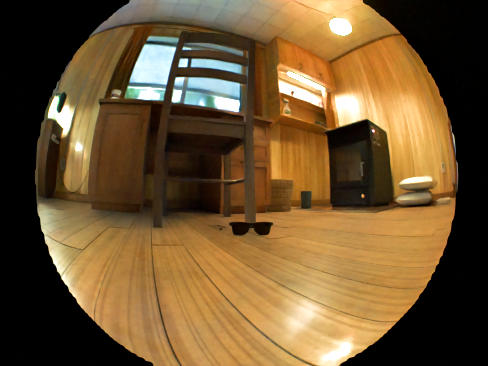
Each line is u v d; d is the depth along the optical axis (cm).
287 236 59.3
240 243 51.0
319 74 248.1
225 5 160.4
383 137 167.7
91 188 92.6
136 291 18.1
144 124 112.4
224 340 11.7
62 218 45.2
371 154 150.7
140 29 152.9
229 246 47.4
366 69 206.7
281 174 234.9
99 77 141.0
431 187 99.1
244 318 15.9
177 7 149.5
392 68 163.3
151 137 163.6
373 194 147.1
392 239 39.0
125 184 105.1
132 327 10.1
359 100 228.1
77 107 129.1
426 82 110.0
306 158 256.5
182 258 35.3
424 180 99.2
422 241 28.2
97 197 94.3
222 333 12.9
